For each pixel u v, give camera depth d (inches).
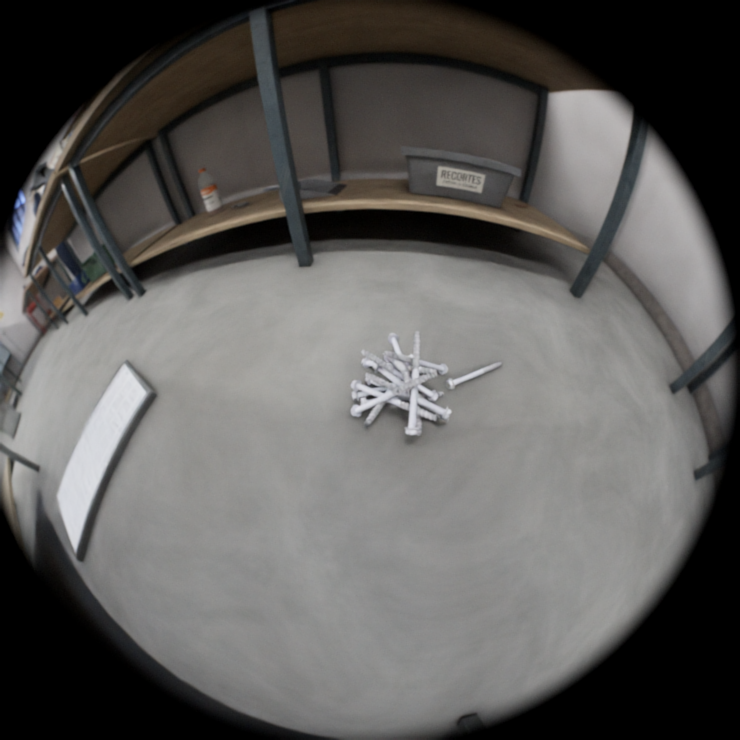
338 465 12.29
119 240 40.28
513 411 13.18
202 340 19.44
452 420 13.35
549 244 31.95
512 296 20.49
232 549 9.16
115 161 14.75
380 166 31.76
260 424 14.01
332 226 33.87
